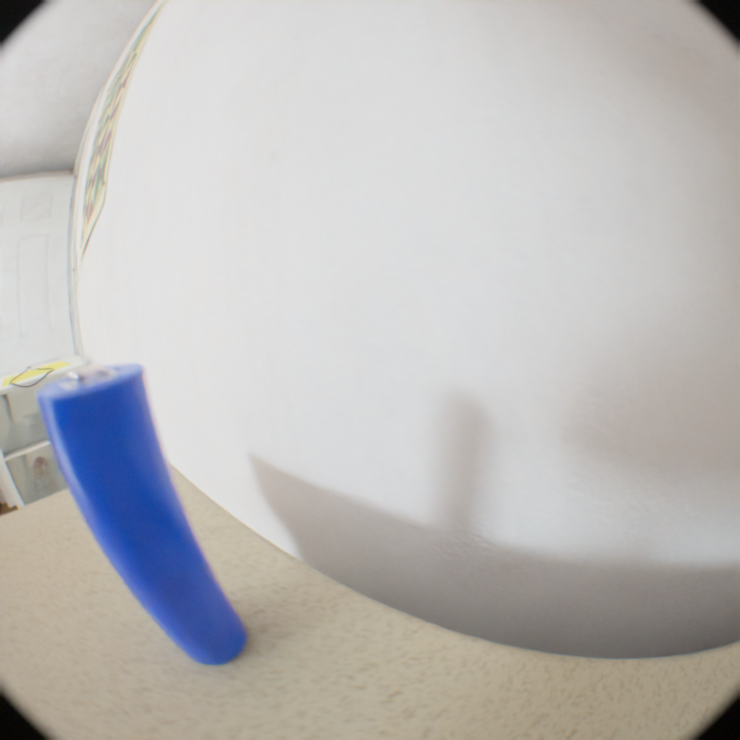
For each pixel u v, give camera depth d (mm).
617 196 54
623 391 66
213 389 181
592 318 67
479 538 101
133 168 226
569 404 75
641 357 61
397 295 98
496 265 79
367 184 93
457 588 112
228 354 161
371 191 93
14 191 663
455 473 101
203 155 142
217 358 169
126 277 266
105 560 59
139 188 215
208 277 158
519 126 62
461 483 100
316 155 101
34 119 399
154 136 186
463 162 75
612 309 63
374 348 107
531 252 72
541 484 84
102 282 371
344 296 109
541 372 78
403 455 111
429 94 72
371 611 58
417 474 110
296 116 101
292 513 164
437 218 84
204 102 135
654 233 51
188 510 93
